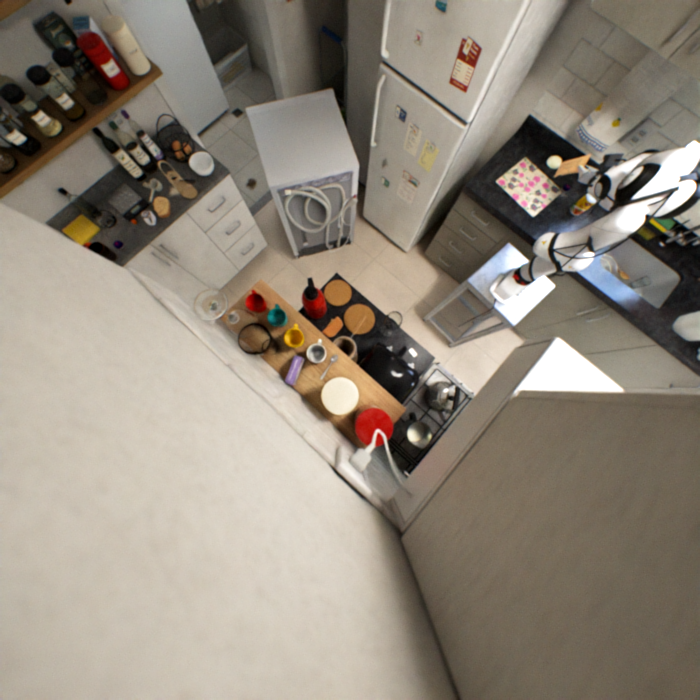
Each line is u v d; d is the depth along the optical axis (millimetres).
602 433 242
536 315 1882
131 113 1272
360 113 1791
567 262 999
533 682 159
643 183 750
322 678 125
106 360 204
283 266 2324
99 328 235
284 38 1557
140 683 81
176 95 2156
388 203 1947
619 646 143
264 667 110
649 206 781
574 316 1656
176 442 186
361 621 178
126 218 1379
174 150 1460
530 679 161
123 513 118
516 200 1454
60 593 83
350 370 770
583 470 231
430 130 1300
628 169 989
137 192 1420
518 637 181
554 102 1349
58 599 82
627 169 991
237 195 1638
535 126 1464
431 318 2130
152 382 227
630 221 805
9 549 83
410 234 2047
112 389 181
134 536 114
